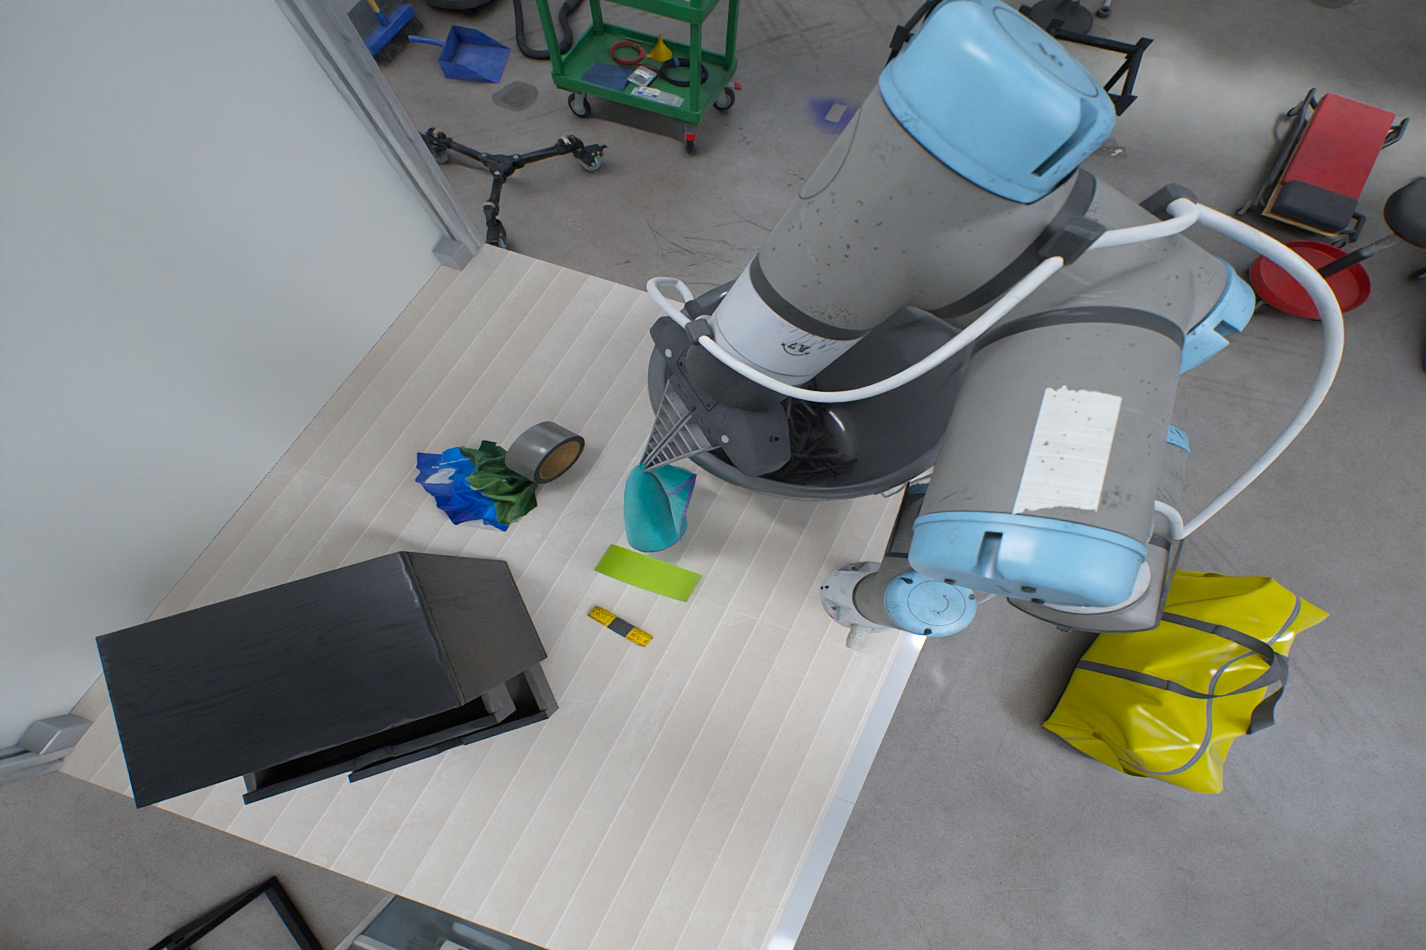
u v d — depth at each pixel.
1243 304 0.167
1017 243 0.147
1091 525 0.133
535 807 0.622
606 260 1.863
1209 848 1.449
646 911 0.600
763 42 2.159
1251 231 0.168
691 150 1.955
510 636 0.579
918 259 0.155
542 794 0.626
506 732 0.642
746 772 0.641
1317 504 1.724
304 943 1.297
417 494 0.714
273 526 0.696
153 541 0.615
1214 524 1.693
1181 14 2.292
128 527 0.581
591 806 0.625
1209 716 1.243
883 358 0.621
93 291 0.452
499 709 0.491
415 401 0.748
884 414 0.663
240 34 0.453
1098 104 0.122
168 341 0.523
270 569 0.681
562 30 2.135
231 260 0.537
